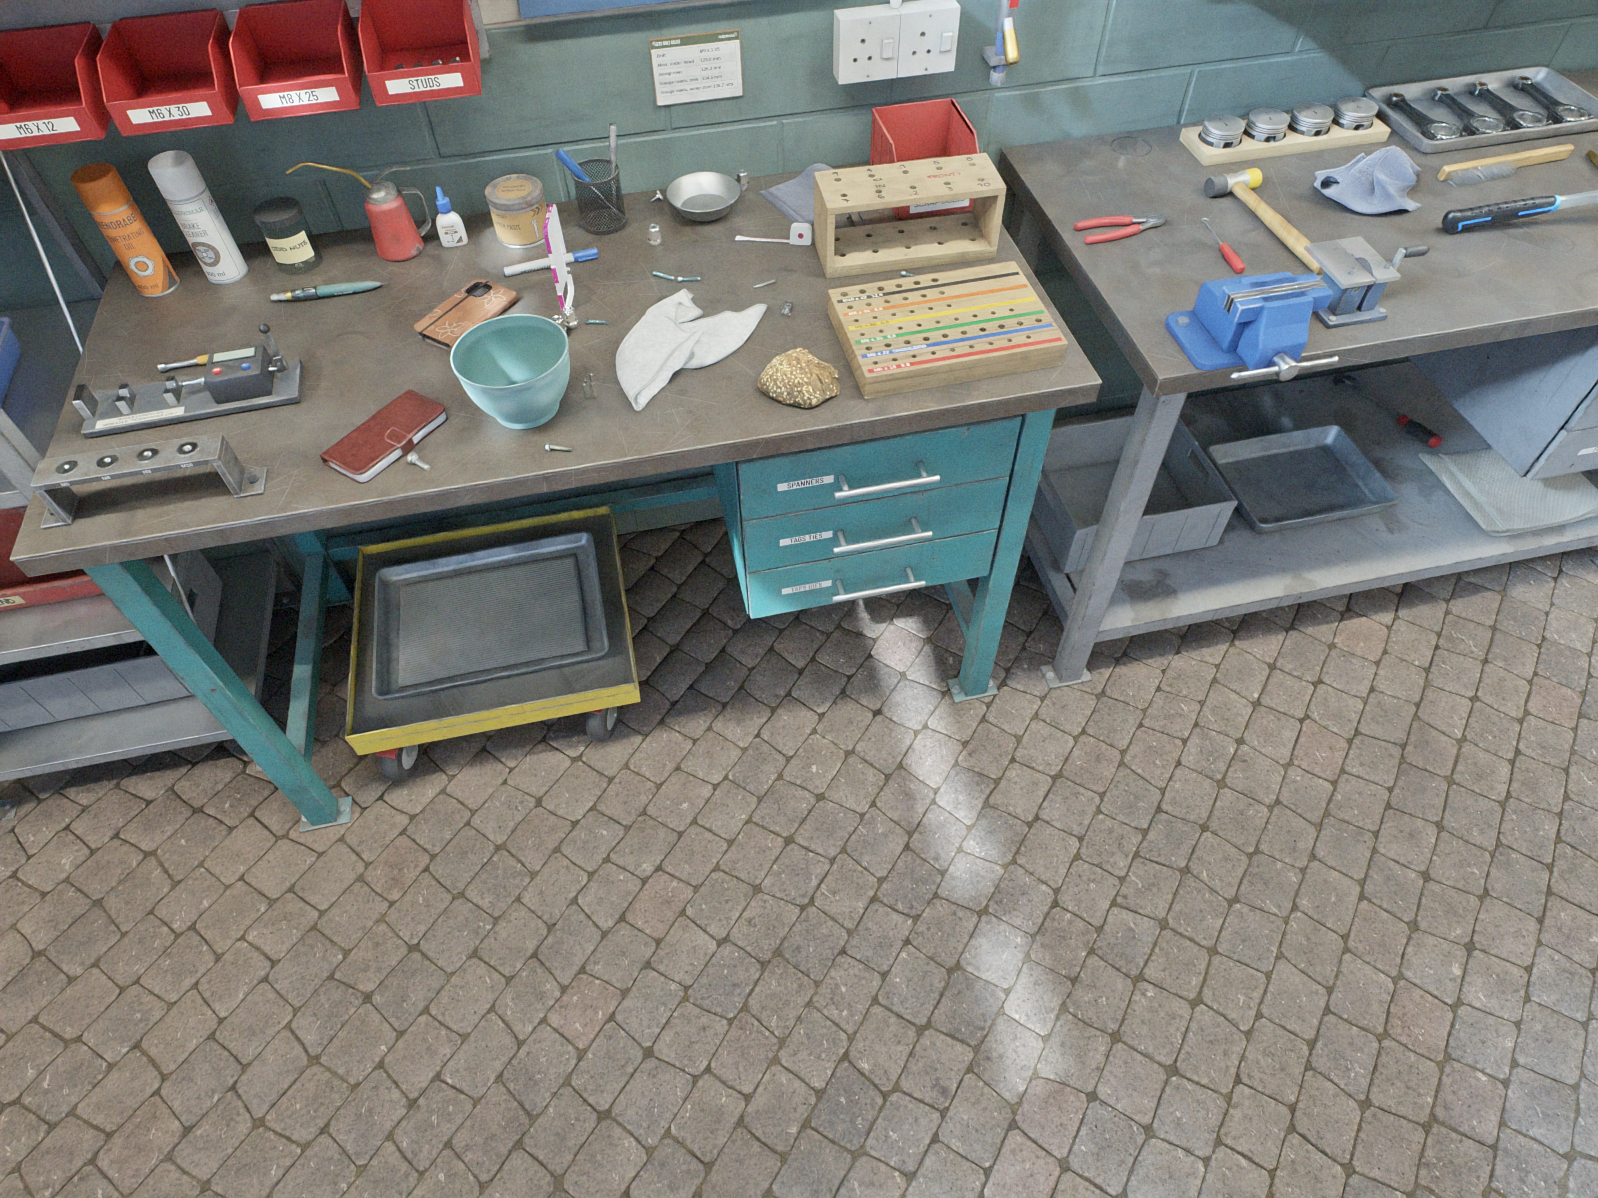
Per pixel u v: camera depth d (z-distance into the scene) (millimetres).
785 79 1741
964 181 1600
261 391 1468
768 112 1779
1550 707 2166
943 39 1695
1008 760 2113
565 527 2275
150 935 1914
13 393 1610
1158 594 2149
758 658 2285
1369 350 1541
